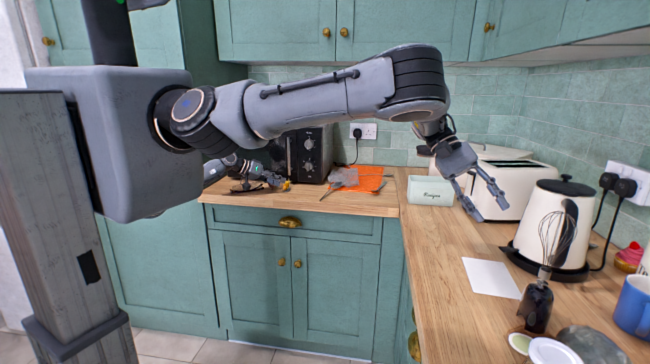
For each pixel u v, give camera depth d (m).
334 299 1.346
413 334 0.805
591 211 0.679
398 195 1.243
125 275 1.504
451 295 0.656
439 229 0.955
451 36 1.171
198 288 1.454
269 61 1.331
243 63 1.500
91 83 0.434
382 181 1.419
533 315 0.550
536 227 0.725
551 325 0.578
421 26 1.177
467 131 1.570
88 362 0.532
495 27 1.044
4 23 1.067
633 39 0.581
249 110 0.424
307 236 1.258
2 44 1.094
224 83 1.411
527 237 0.747
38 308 0.531
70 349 0.503
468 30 1.149
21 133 0.418
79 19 1.130
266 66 1.630
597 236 0.925
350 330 1.387
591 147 0.992
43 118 0.436
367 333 1.367
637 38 0.568
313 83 0.396
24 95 0.414
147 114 0.487
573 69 1.108
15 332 1.648
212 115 0.442
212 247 1.354
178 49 1.098
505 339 0.544
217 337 1.617
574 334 0.488
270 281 1.372
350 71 0.375
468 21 1.140
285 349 1.563
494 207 0.981
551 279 0.708
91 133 0.476
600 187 0.945
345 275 1.297
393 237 1.196
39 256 0.458
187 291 1.472
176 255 1.412
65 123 0.459
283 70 1.622
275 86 0.426
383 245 1.214
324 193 1.253
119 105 0.450
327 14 1.209
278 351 1.555
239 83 0.451
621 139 0.876
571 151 1.090
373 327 1.351
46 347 0.507
